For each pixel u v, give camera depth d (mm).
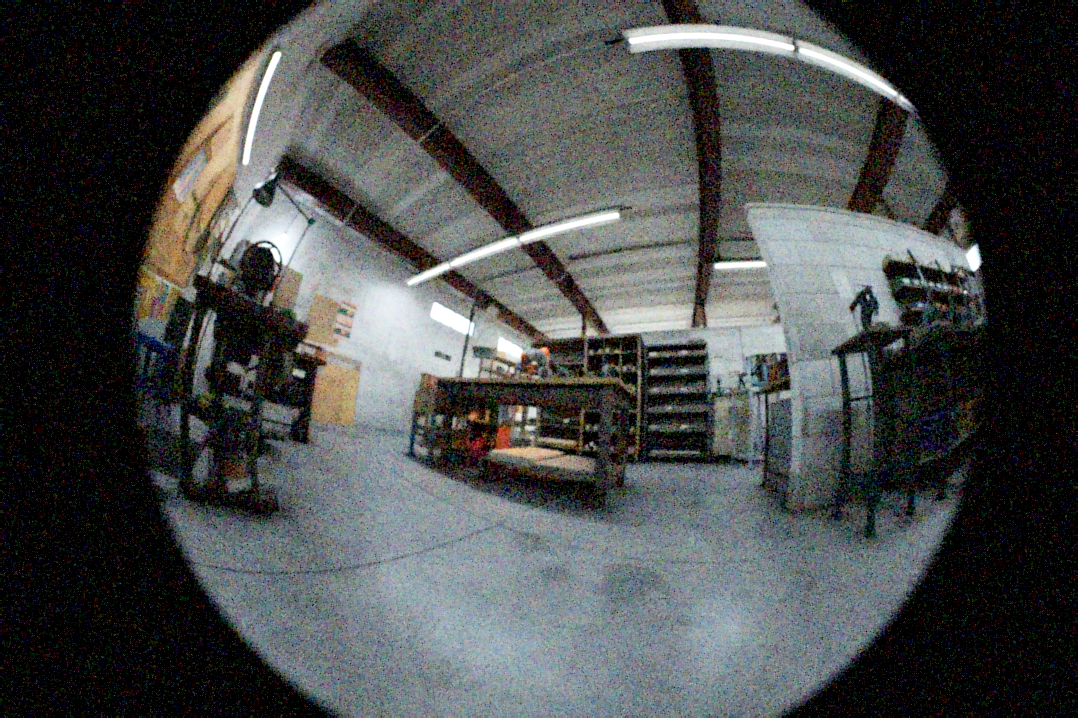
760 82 664
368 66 614
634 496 1633
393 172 1971
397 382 3815
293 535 325
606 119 1525
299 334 588
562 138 1775
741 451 2677
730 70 701
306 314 2301
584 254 3586
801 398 958
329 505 643
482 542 806
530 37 767
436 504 1110
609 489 1851
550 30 706
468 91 1221
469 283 4593
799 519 673
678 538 867
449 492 1360
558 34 743
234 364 1202
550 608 442
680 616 351
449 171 1840
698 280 3795
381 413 3451
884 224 617
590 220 2379
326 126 1022
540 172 2200
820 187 1303
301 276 2159
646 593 495
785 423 1242
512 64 1011
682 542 820
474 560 654
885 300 662
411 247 3340
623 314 5506
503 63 994
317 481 794
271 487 469
